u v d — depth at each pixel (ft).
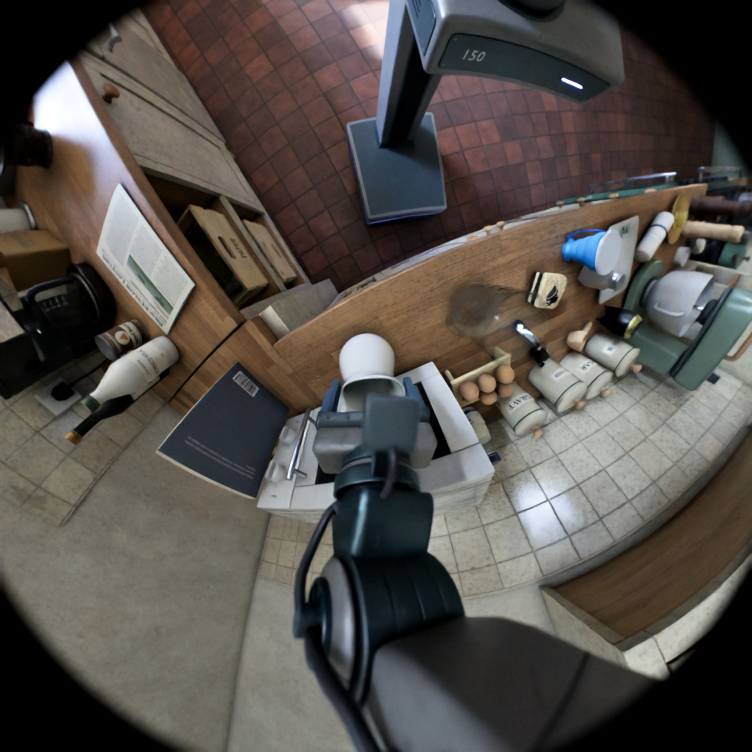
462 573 0.854
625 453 0.704
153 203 0.460
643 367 0.917
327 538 1.538
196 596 0.684
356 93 1.262
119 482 0.698
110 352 0.673
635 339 0.882
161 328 0.889
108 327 0.753
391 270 2.342
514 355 1.258
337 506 0.291
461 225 2.776
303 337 1.088
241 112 1.188
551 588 0.472
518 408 1.233
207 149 1.019
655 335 0.703
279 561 1.429
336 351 1.167
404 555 0.221
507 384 1.110
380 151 1.559
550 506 0.879
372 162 1.659
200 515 1.250
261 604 1.014
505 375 1.018
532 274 0.849
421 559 0.213
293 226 2.704
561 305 0.968
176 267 0.682
